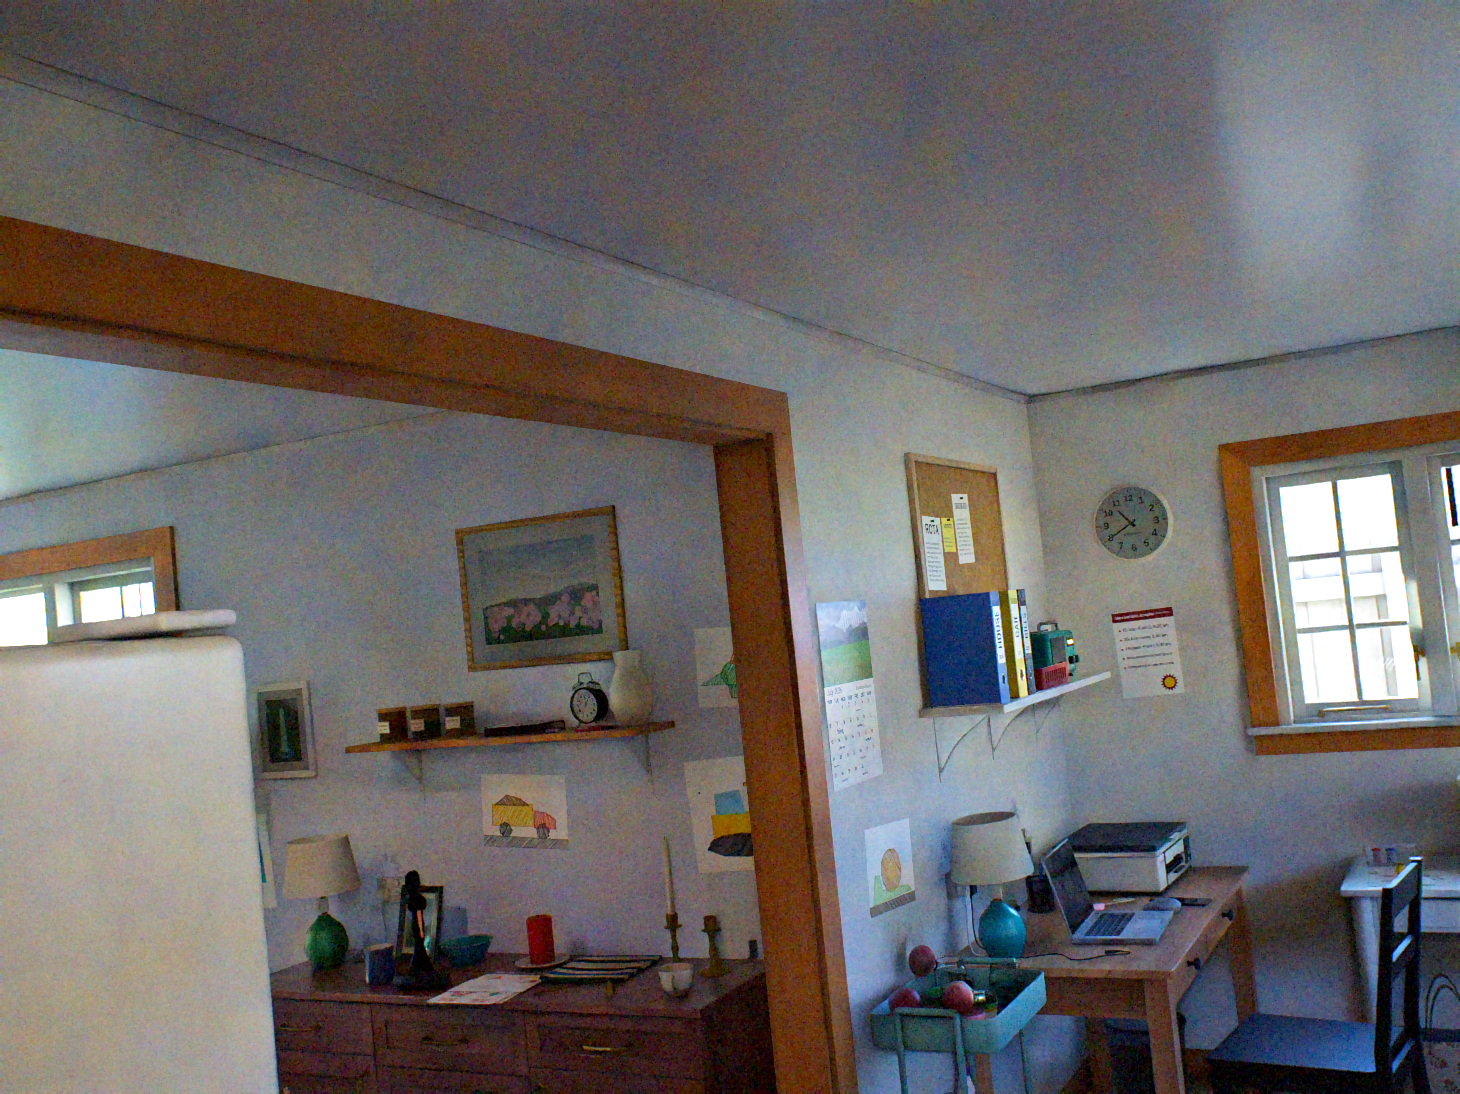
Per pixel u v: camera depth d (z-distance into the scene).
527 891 4.025
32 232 1.562
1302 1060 3.570
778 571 3.157
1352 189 2.696
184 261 1.746
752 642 3.181
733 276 2.890
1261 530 4.725
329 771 4.377
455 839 4.146
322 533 4.389
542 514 3.999
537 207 2.304
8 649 0.760
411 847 4.224
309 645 4.415
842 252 2.785
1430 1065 4.205
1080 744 5.011
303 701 4.403
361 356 2.008
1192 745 4.831
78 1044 0.759
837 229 2.615
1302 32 1.881
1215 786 4.796
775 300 3.144
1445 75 2.106
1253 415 4.738
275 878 4.484
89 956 0.771
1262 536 4.724
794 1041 3.133
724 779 3.726
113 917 0.787
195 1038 0.826
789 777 3.138
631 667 3.715
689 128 2.011
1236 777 4.764
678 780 3.792
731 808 3.716
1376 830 4.563
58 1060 0.748
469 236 2.294
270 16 1.538
